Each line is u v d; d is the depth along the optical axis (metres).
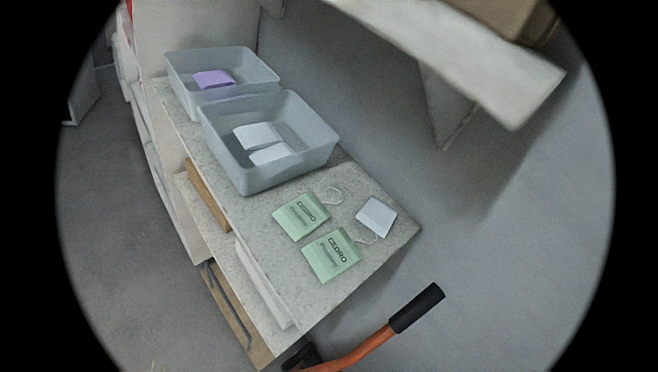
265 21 0.620
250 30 0.635
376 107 0.470
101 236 1.302
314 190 0.461
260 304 0.614
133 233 1.387
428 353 0.612
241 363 1.167
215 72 0.563
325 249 0.376
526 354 0.400
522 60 0.066
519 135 0.312
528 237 0.346
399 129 0.450
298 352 1.122
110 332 1.026
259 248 0.358
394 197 0.516
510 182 0.342
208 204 0.716
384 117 0.465
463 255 0.442
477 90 0.077
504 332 0.425
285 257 0.361
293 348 1.289
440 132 0.312
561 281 0.324
